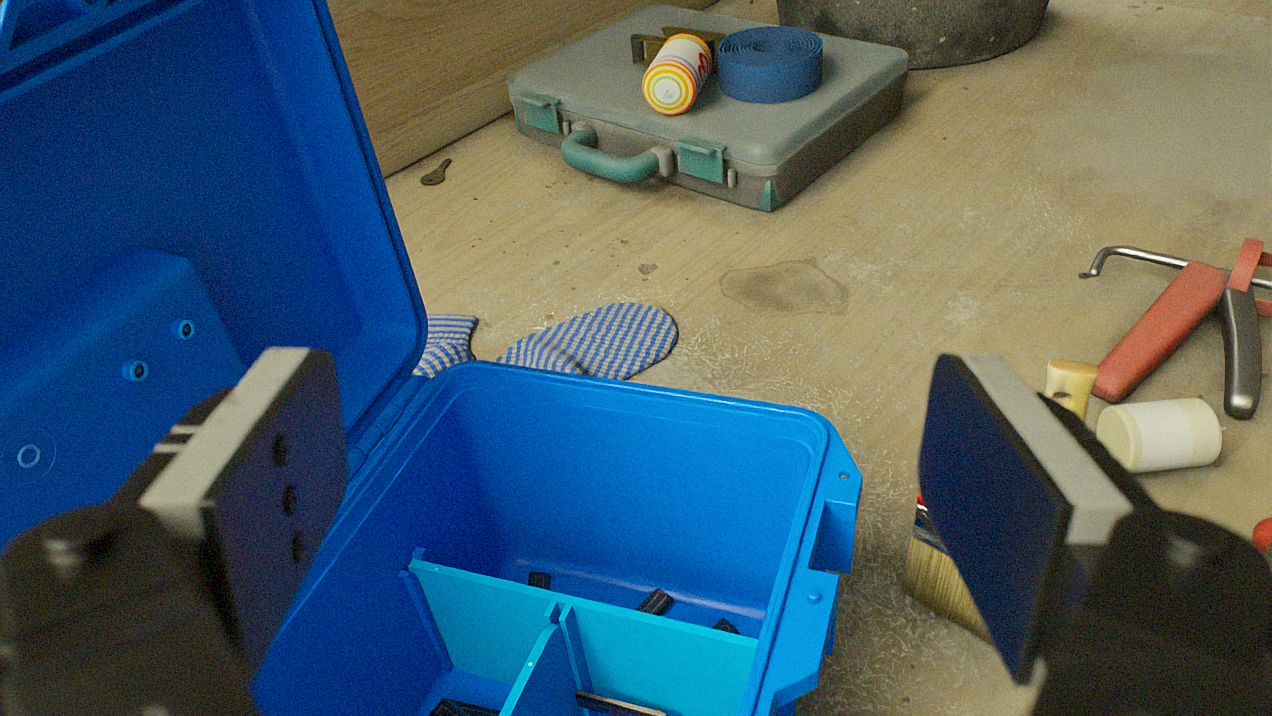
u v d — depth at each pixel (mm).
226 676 57
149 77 330
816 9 1031
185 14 341
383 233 423
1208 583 74
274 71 383
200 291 331
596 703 434
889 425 603
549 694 406
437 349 649
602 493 483
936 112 945
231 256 376
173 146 343
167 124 339
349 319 451
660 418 435
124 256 327
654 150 842
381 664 430
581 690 438
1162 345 602
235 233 376
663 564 501
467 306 753
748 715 301
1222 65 967
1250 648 68
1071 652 60
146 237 337
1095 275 670
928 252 752
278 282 403
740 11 1224
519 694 377
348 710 410
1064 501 86
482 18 963
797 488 430
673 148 840
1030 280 711
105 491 304
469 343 714
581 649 428
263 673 356
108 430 302
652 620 399
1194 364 622
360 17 855
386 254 431
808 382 643
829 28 1035
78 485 295
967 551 108
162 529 79
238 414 100
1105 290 692
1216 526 81
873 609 497
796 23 1076
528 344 686
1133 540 79
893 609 496
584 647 429
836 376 645
